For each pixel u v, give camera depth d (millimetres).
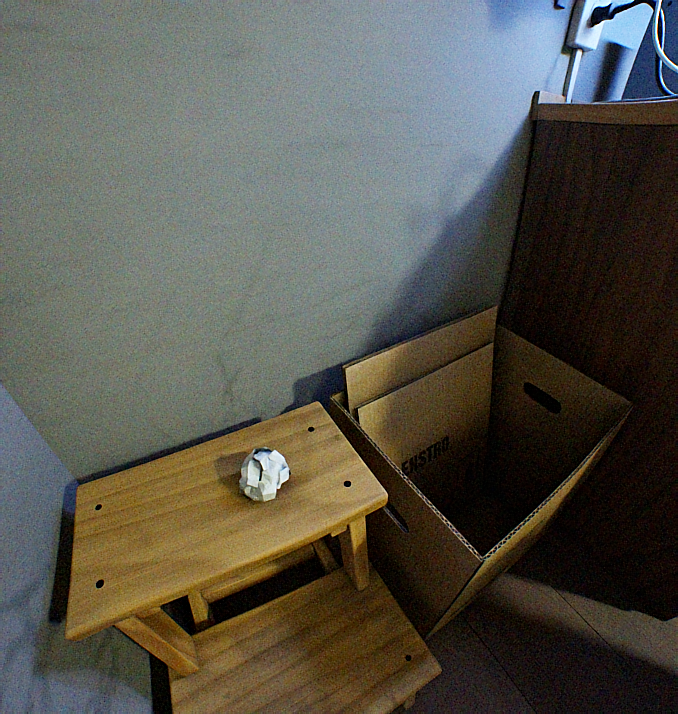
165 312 367
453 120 423
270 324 445
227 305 402
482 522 712
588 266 494
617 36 490
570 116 432
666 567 482
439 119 412
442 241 524
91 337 333
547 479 609
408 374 524
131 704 301
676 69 353
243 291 404
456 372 574
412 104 384
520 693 446
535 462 626
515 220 590
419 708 440
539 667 471
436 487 652
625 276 444
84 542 271
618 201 418
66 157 246
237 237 368
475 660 489
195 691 323
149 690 342
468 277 599
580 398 505
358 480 340
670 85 434
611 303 477
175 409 433
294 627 388
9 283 265
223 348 427
